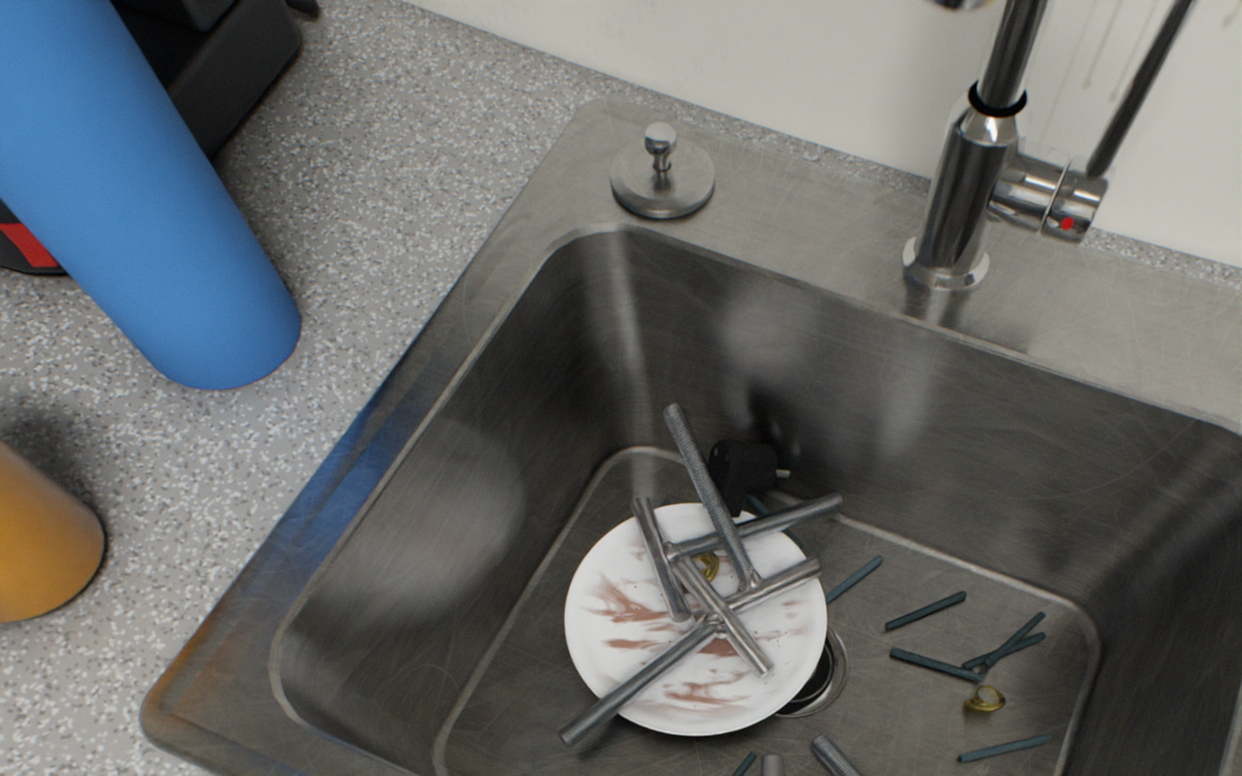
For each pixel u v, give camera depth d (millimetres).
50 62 292
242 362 405
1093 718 516
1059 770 526
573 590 549
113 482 396
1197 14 370
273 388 416
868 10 417
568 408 532
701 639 520
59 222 332
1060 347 426
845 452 536
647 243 459
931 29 413
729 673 543
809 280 441
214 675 359
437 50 504
